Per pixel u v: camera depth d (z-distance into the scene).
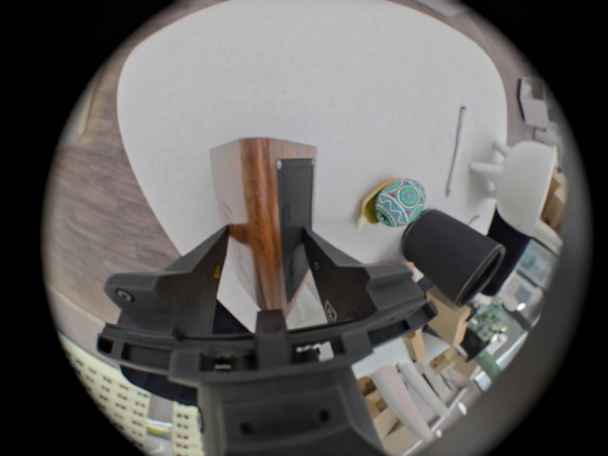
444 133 0.145
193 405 0.238
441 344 0.339
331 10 0.064
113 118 0.332
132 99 0.057
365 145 0.136
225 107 0.092
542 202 0.084
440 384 2.630
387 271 0.062
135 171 0.088
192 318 0.057
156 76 0.057
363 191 0.160
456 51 0.088
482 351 0.149
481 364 0.142
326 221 0.166
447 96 0.120
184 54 0.057
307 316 0.162
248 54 0.074
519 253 0.358
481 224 0.272
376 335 0.067
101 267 0.658
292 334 0.059
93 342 0.550
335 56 0.088
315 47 0.082
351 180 0.151
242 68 0.079
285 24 0.066
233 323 0.525
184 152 0.099
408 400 0.072
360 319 0.065
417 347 0.194
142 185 0.096
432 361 0.347
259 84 0.090
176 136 0.090
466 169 0.182
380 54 0.091
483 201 0.234
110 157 0.428
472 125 0.146
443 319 0.174
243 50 0.071
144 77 0.052
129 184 0.555
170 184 0.106
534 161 0.083
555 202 0.070
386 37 0.081
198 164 0.107
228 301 0.187
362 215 0.158
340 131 0.125
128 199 0.587
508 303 1.198
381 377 0.091
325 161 0.135
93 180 0.416
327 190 0.150
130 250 0.718
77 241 0.471
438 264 0.151
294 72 0.091
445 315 0.168
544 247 1.746
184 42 0.051
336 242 0.183
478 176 0.196
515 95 0.733
